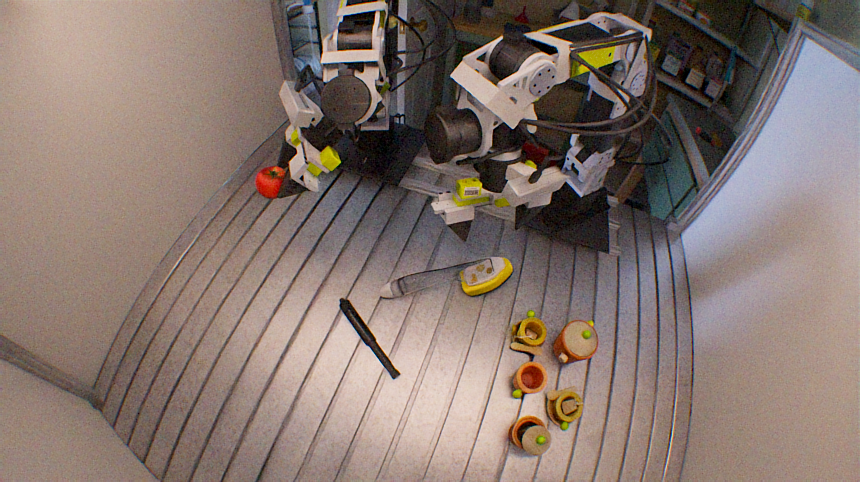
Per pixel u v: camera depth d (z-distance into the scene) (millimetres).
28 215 205
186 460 354
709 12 993
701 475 310
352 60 368
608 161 598
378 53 373
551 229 679
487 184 443
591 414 472
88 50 238
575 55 306
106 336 429
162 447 353
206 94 583
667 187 1039
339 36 387
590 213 713
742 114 1051
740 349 382
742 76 1016
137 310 508
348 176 781
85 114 292
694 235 674
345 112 363
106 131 357
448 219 453
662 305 610
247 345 511
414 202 742
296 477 388
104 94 320
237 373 477
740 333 398
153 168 507
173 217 604
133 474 252
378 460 420
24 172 181
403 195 764
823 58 156
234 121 708
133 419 365
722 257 531
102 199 390
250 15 594
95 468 171
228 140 712
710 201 624
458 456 431
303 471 401
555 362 534
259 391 464
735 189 519
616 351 547
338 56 368
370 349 533
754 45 838
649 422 451
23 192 186
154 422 379
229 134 708
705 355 488
